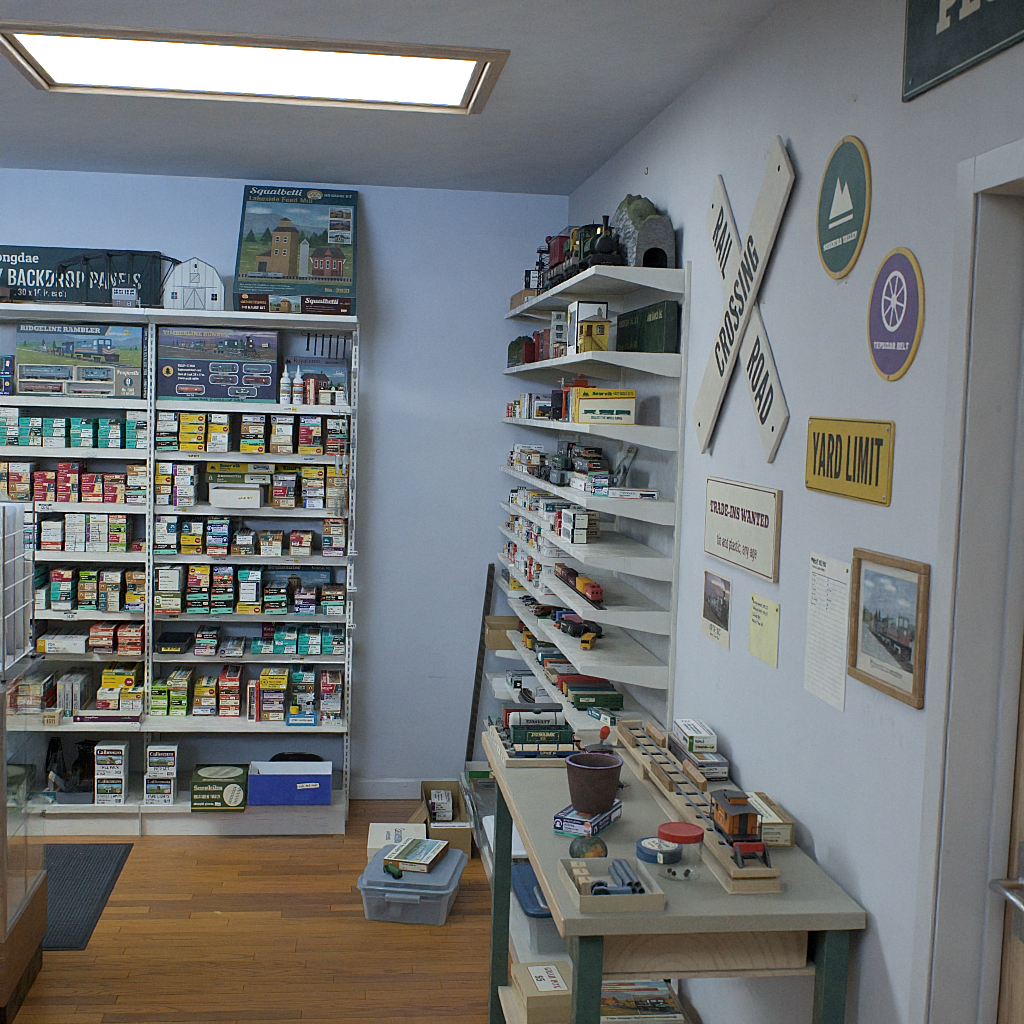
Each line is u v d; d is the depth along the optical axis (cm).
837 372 255.2
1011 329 201.0
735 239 320.0
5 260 534.9
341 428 540.1
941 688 206.3
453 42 333.1
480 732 582.9
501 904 349.7
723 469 330.2
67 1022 361.4
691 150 367.2
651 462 406.2
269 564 559.2
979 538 203.1
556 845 262.0
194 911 444.0
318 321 511.4
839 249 253.7
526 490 505.1
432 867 451.0
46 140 477.8
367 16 312.7
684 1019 335.0
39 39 339.4
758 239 298.1
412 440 569.0
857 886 239.4
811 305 270.2
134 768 565.3
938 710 207.1
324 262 518.0
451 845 503.9
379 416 566.5
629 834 270.2
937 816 206.6
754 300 303.3
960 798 206.1
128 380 528.9
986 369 201.0
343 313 511.6
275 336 532.2
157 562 532.7
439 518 573.1
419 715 578.9
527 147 465.6
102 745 517.0
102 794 515.1
